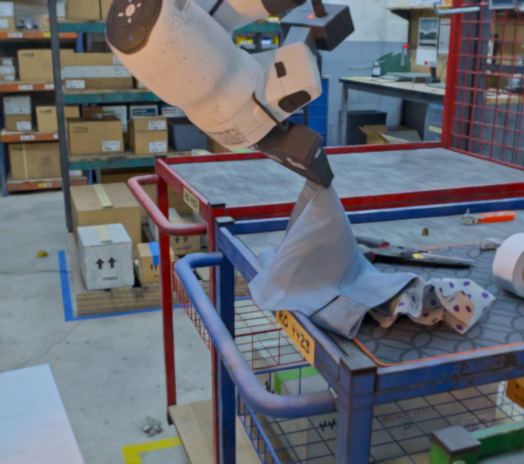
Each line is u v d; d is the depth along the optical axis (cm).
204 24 55.4
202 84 57.0
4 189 513.2
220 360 118.7
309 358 73.0
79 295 296.3
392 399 64.8
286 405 65.6
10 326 288.0
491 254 102.7
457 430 52.4
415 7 523.3
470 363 66.6
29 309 306.0
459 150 194.9
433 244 108.5
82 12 358.5
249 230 114.3
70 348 268.6
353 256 83.2
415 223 120.5
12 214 465.7
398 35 603.0
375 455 166.0
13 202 498.6
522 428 54.4
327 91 579.2
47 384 72.3
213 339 80.9
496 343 73.0
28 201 501.7
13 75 499.2
